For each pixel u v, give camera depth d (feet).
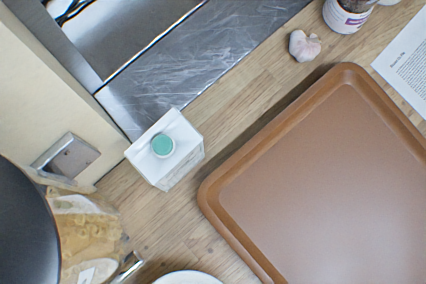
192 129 2.124
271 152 2.642
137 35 2.853
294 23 2.862
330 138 2.653
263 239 2.570
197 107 2.784
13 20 1.334
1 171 0.887
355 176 2.620
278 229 2.578
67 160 1.885
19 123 1.393
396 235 2.568
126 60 2.829
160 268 2.644
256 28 2.857
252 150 2.594
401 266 2.541
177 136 2.120
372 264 2.544
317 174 2.623
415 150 2.625
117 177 2.723
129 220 2.686
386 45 2.841
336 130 2.660
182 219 2.686
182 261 2.650
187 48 2.839
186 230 2.676
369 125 2.664
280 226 2.580
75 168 2.057
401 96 2.791
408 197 2.600
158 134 2.118
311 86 2.639
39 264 0.858
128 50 2.839
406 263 2.543
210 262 2.649
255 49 2.838
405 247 2.557
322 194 2.606
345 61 2.825
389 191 2.606
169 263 2.648
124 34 2.855
